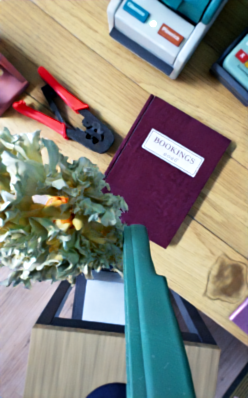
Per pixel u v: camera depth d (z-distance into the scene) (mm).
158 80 366
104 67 364
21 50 362
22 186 83
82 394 482
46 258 83
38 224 89
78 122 368
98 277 908
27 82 354
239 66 331
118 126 369
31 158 100
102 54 363
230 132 371
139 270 76
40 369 479
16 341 1144
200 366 482
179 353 52
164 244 362
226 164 374
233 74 339
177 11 317
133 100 367
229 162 374
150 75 366
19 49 362
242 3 362
